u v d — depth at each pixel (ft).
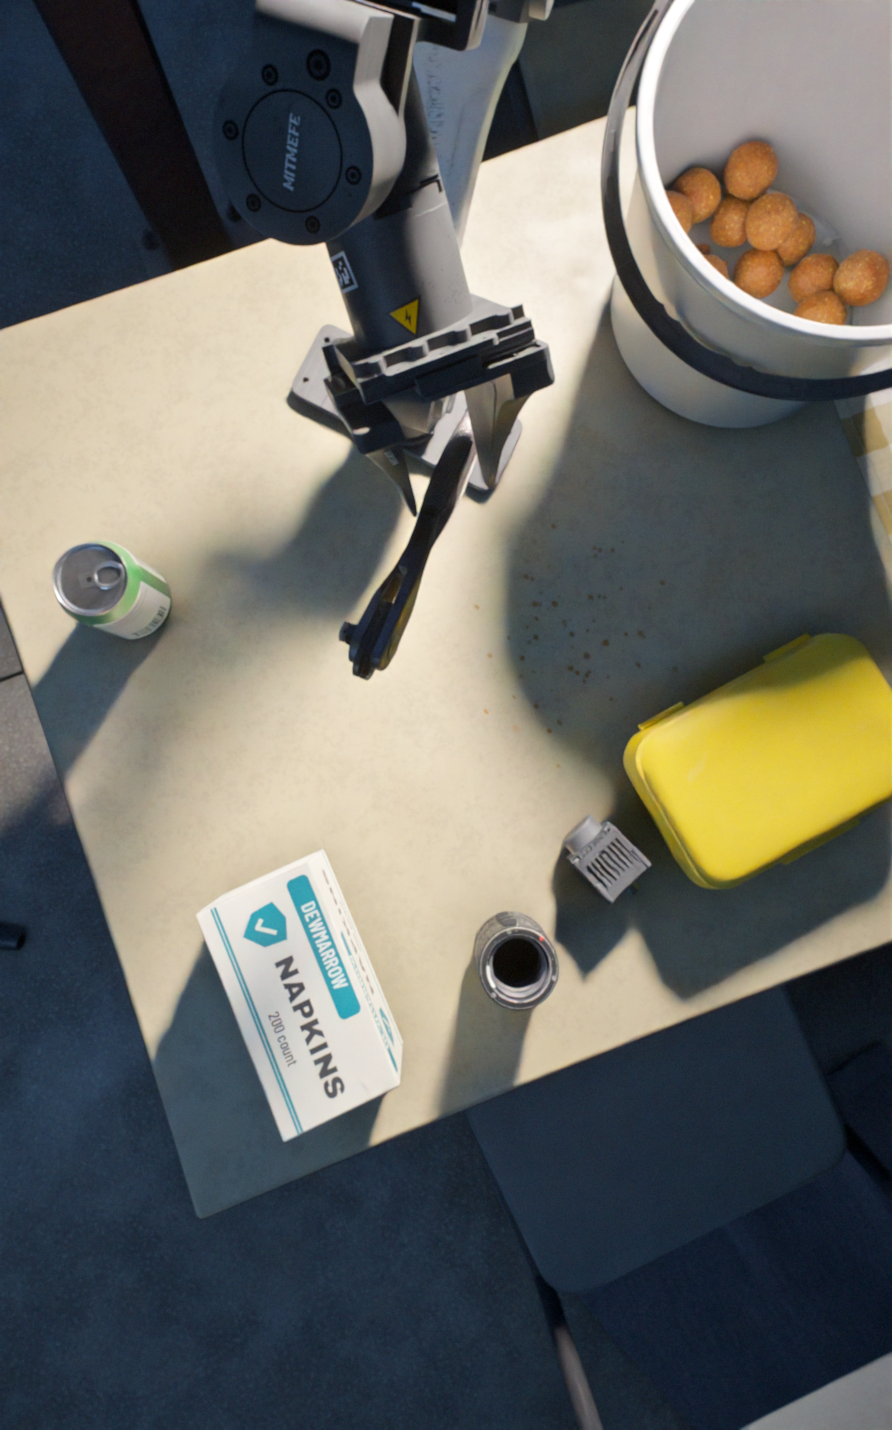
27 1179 4.820
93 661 2.638
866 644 2.656
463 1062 2.534
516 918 2.328
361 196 1.064
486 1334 4.759
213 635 2.647
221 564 2.668
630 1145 3.403
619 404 2.723
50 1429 4.708
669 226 1.931
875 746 2.383
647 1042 3.419
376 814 2.599
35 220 5.333
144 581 2.357
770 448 2.712
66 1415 4.715
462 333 1.315
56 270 5.305
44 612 2.651
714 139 2.558
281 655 2.643
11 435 2.702
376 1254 4.792
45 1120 4.848
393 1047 2.345
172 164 4.160
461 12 1.164
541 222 2.777
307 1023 2.224
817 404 2.726
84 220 5.335
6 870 4.971
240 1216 4.807
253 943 2.241
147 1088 4.865
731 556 2.680
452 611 2.659
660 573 2.674
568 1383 3.044
